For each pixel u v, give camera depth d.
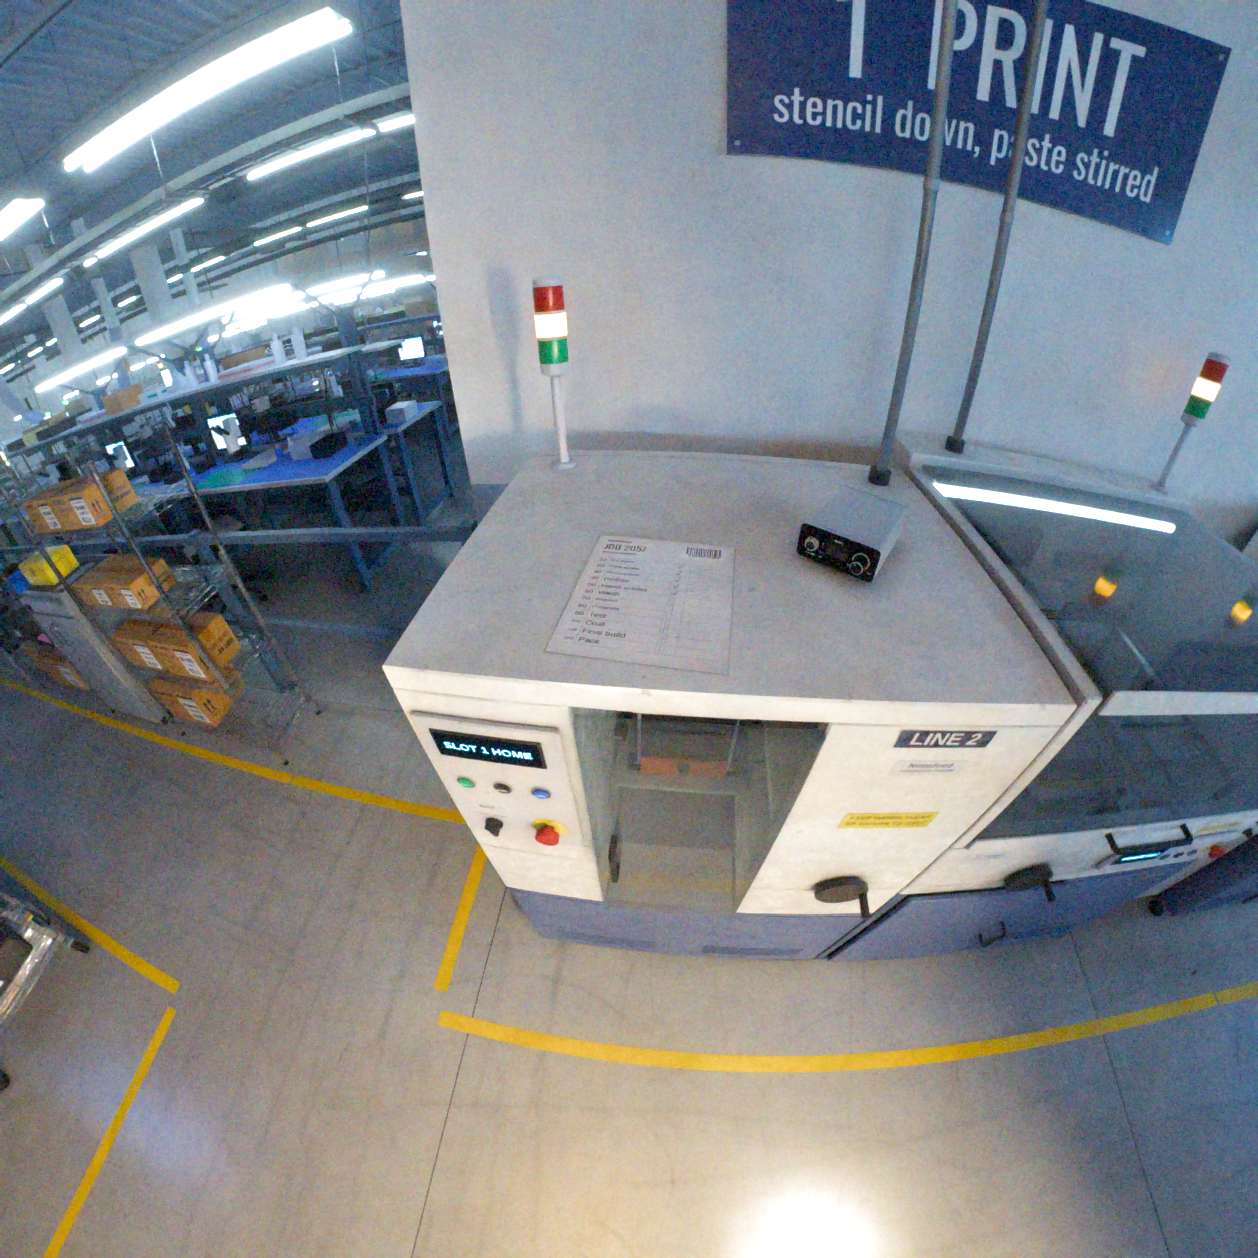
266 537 1.695
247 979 1.262
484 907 1.566
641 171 0.842
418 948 1.433
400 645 0.595
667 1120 1.014
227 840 1.697
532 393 1.232
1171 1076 0.765
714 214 0.886
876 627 0.587
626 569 0.704
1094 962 1.125
